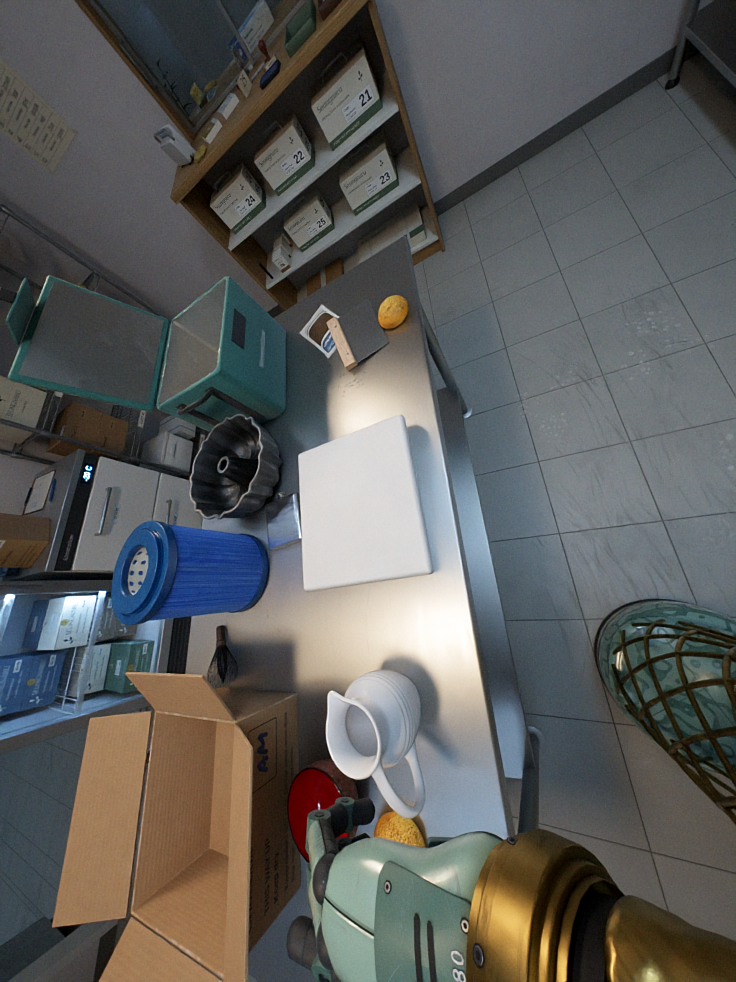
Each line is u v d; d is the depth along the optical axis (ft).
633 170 4.491
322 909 0.424
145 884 1.579
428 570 1.555
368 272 2.570
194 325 2.797
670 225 4.054
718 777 2.701
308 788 1.586
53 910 6.493
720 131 4.052
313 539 1.968
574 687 3.327
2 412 4.939
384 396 2.136
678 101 4.430
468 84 4.617
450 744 1.408
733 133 3.970
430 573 1.571
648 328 3.869
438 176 5.636
